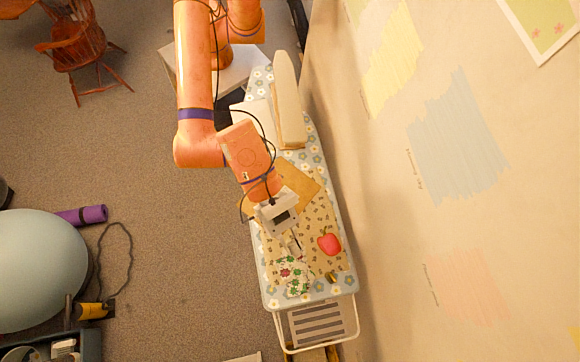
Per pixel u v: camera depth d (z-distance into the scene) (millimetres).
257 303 1907
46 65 2425
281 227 811
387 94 801
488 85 490
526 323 494
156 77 2449
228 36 1455
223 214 2092
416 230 773
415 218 768
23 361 1719
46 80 2377
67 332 1589
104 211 2008
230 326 1853
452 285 665
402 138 766
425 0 601
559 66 383
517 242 485
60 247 1538
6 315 1385
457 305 660
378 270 1054
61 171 2128
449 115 588
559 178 405
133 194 2102
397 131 783
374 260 1075
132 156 2200
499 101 475
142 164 2183
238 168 752
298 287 1107
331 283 1122
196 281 1931
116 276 1912
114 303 1848
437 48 590
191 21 841
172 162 2202
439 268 702
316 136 1345
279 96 1281
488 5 466
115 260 1945
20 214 1536
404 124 746
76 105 2317
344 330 1097
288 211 798
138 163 2184
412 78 684
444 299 703
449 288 678
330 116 1286
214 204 2113
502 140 482
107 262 1938
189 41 840
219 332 1838
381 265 1022
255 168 746
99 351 1740
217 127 1974
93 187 2102
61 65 1976
